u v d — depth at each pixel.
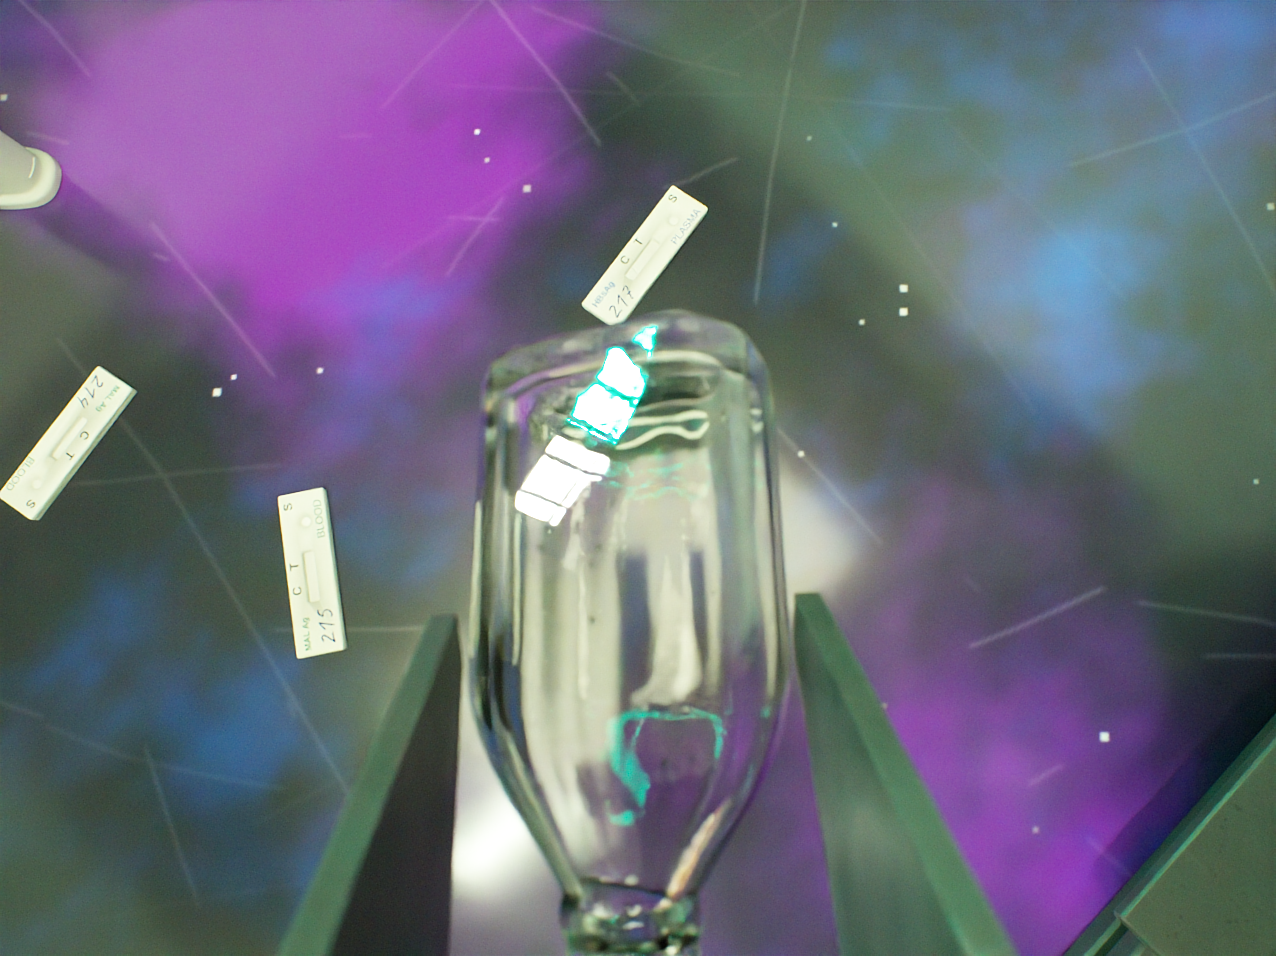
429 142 0.368
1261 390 0.340
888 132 0.363
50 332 0.358
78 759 0.327
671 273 0.355
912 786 0.092
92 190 0.369
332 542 0.338
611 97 0.370
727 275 0.354
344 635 0.331
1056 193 0.356
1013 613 0.327
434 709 0.119
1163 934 0.273
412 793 0.105
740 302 0.352
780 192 0.360
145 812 0.323
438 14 0.379
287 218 0.364
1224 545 0.330
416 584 0.335
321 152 0.369
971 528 0.333
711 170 0.362
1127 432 0.338
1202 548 0.330
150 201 0.367
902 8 0.373
